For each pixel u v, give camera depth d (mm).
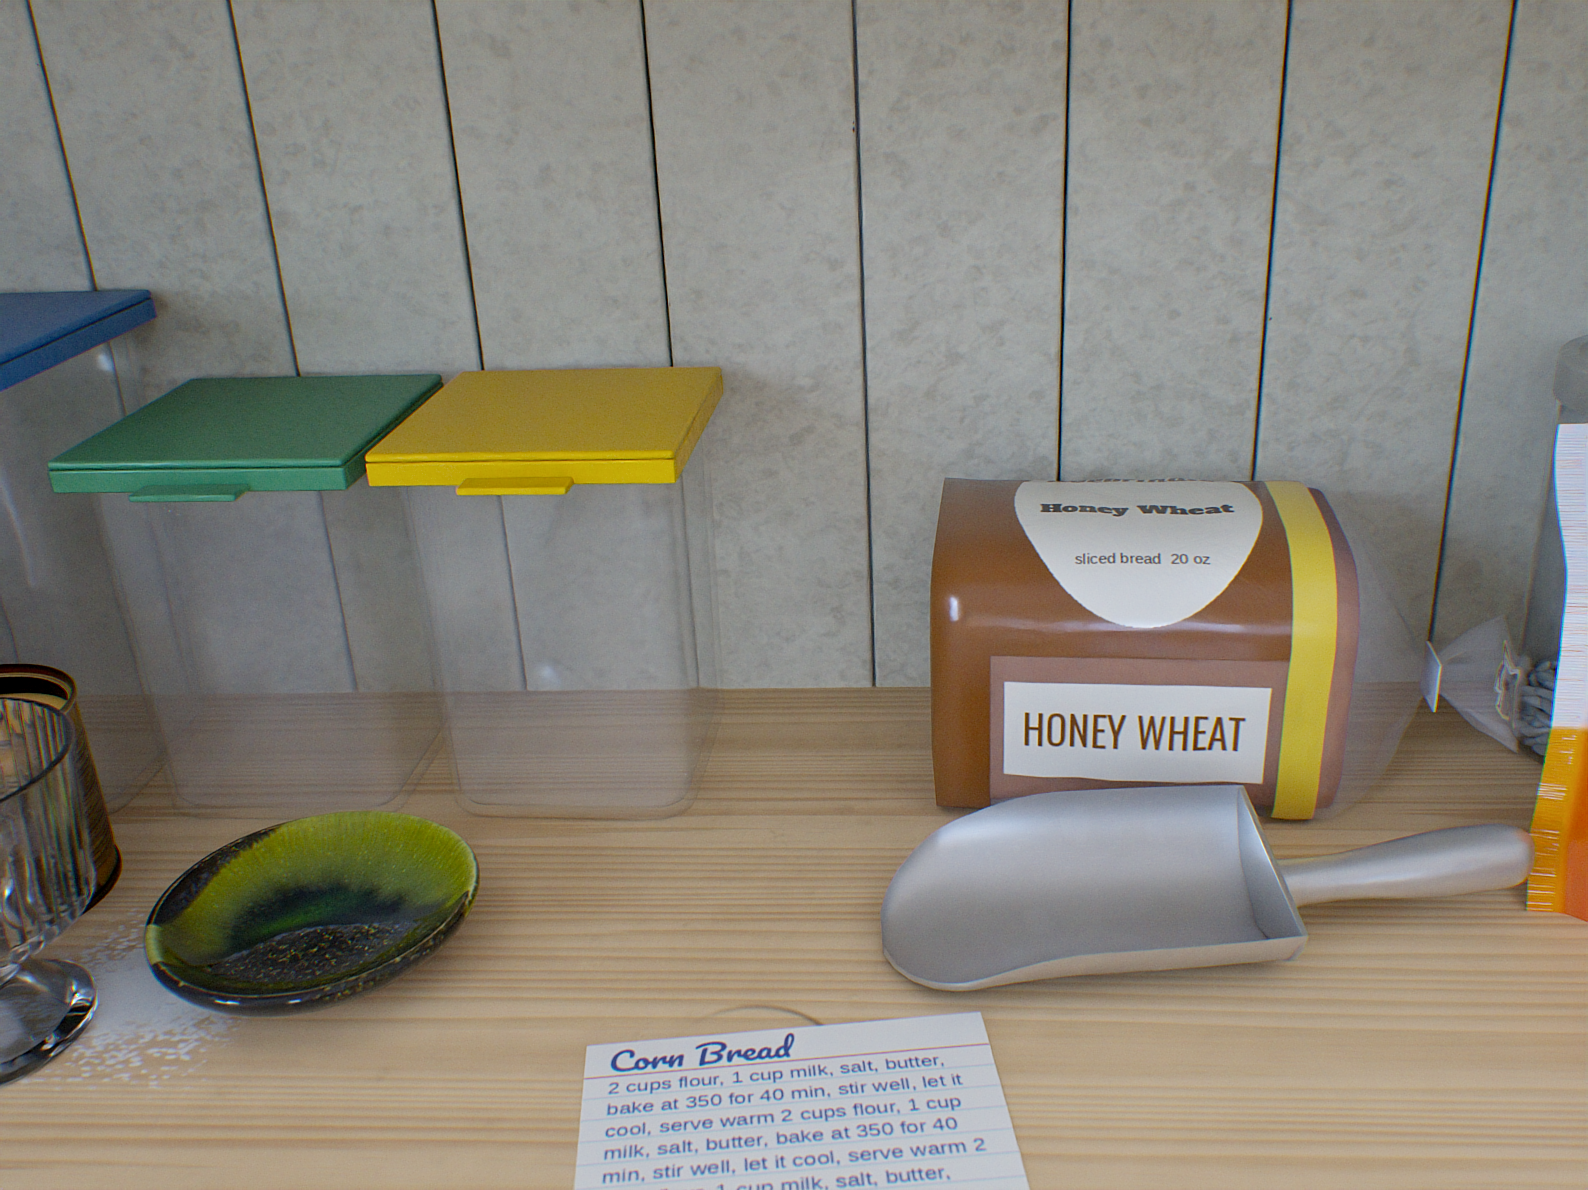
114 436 574
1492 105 578
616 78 597
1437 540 650
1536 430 627
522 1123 449
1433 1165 417
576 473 532
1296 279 609
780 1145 434
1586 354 569
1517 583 655
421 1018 495
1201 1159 423
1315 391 627
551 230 623
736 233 618
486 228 625
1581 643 495
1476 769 606
